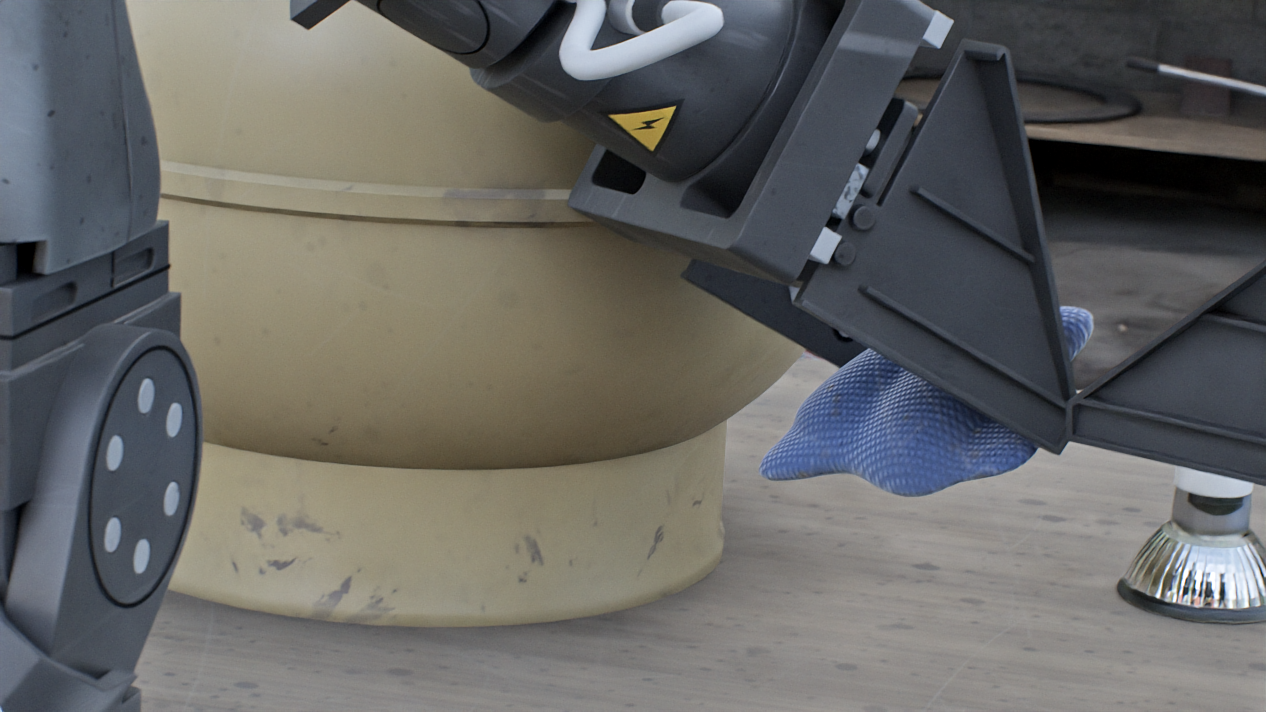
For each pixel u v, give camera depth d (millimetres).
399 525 959
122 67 567
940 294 828
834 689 934
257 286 913
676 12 764
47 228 544
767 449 1169
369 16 898
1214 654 982
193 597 978
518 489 963
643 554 994
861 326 821
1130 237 6492
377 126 898
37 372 547
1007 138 822
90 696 547
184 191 911
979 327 834
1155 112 6538
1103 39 6832
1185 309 5913
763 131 818
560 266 914
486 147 901
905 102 817
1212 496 1016
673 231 825
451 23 798
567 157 907
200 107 907
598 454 967
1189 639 994
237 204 906
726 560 1043
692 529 1015
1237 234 6581
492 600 969
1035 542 1080
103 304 572
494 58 806
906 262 824
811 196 801
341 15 899
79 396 553
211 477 970
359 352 916
